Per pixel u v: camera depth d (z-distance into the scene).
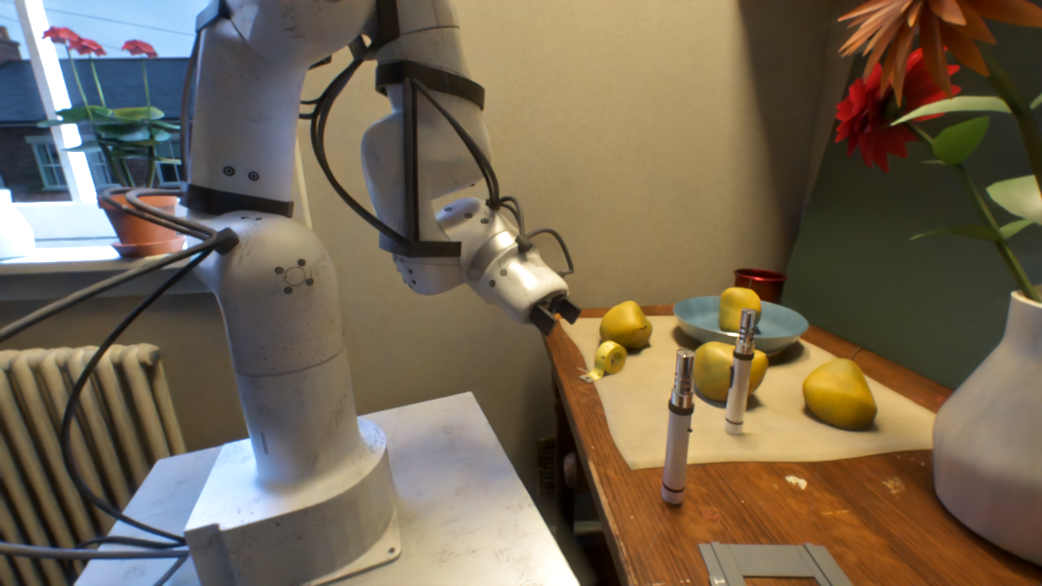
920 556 0.281
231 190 0.351
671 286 0.862
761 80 0.766
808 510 0.323
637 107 0.759
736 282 0.747
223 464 0.344
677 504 0.332
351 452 0.342
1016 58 0.466
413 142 0.334
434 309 0.828
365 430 0.388
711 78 0.757
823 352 0.598
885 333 0.580
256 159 0.361
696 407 0.467
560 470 0.839
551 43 0.717
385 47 0.331
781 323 0.649
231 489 0.316
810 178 0.817
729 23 0.735
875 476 0.356
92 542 0.355
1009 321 0.284
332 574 0.319
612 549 0.311
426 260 0.376
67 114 0.645
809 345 0.622
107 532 0.787
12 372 0.689
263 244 0.270
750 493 0.342
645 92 0.753
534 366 0.883
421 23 0.322
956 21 0.168
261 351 0.282
